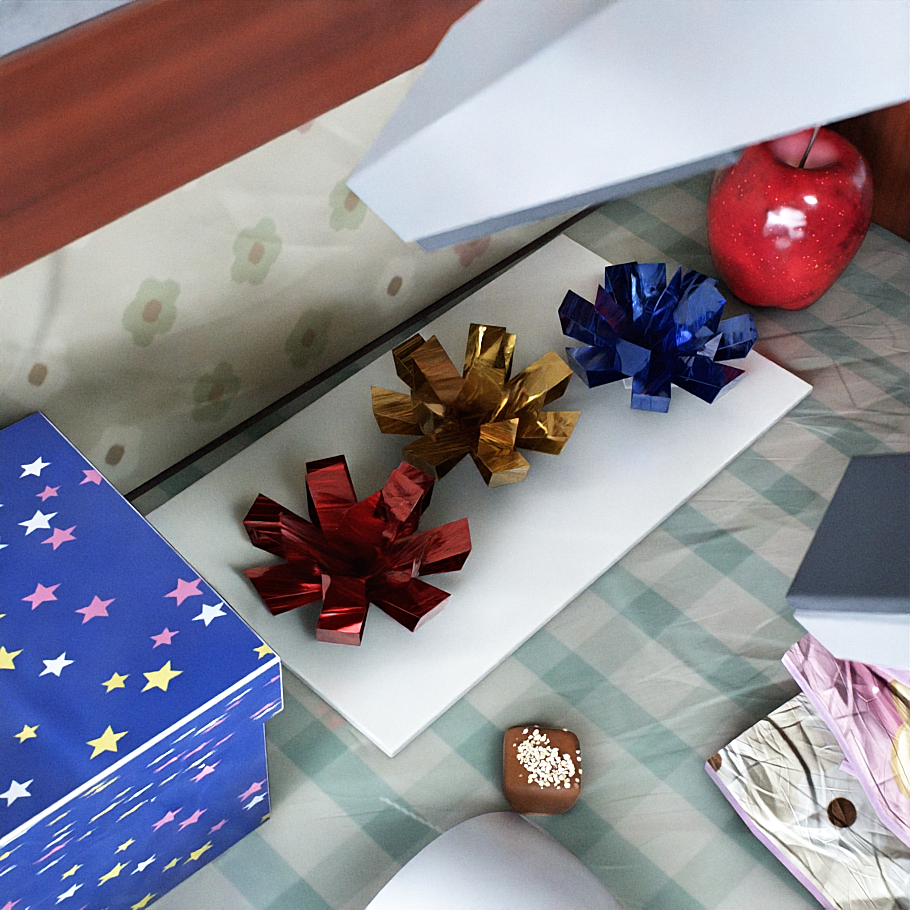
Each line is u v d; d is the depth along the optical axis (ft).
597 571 2.093
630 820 1.854
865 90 0.253
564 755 1.849
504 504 2.166
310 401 2.300
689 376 2.274
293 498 2.154
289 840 1.814
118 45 0.640
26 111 0.624
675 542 2.151
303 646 1.986
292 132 2.003
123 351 1.994
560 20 0.291
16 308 1.821
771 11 0.249
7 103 0.615
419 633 2.009
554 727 1.937
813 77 0.256
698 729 1.946
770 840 1.793
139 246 1.913
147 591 1.661
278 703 1.661
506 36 0.323
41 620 1.629
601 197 0.322
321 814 1.839
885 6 0.236
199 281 2.027
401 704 1.934
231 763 1.694
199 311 2.059
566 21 0.287
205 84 0.687
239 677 1.593
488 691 1.968
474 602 2.047
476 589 2.062
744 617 2.068
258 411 2.274
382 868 1.796
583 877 1.716
